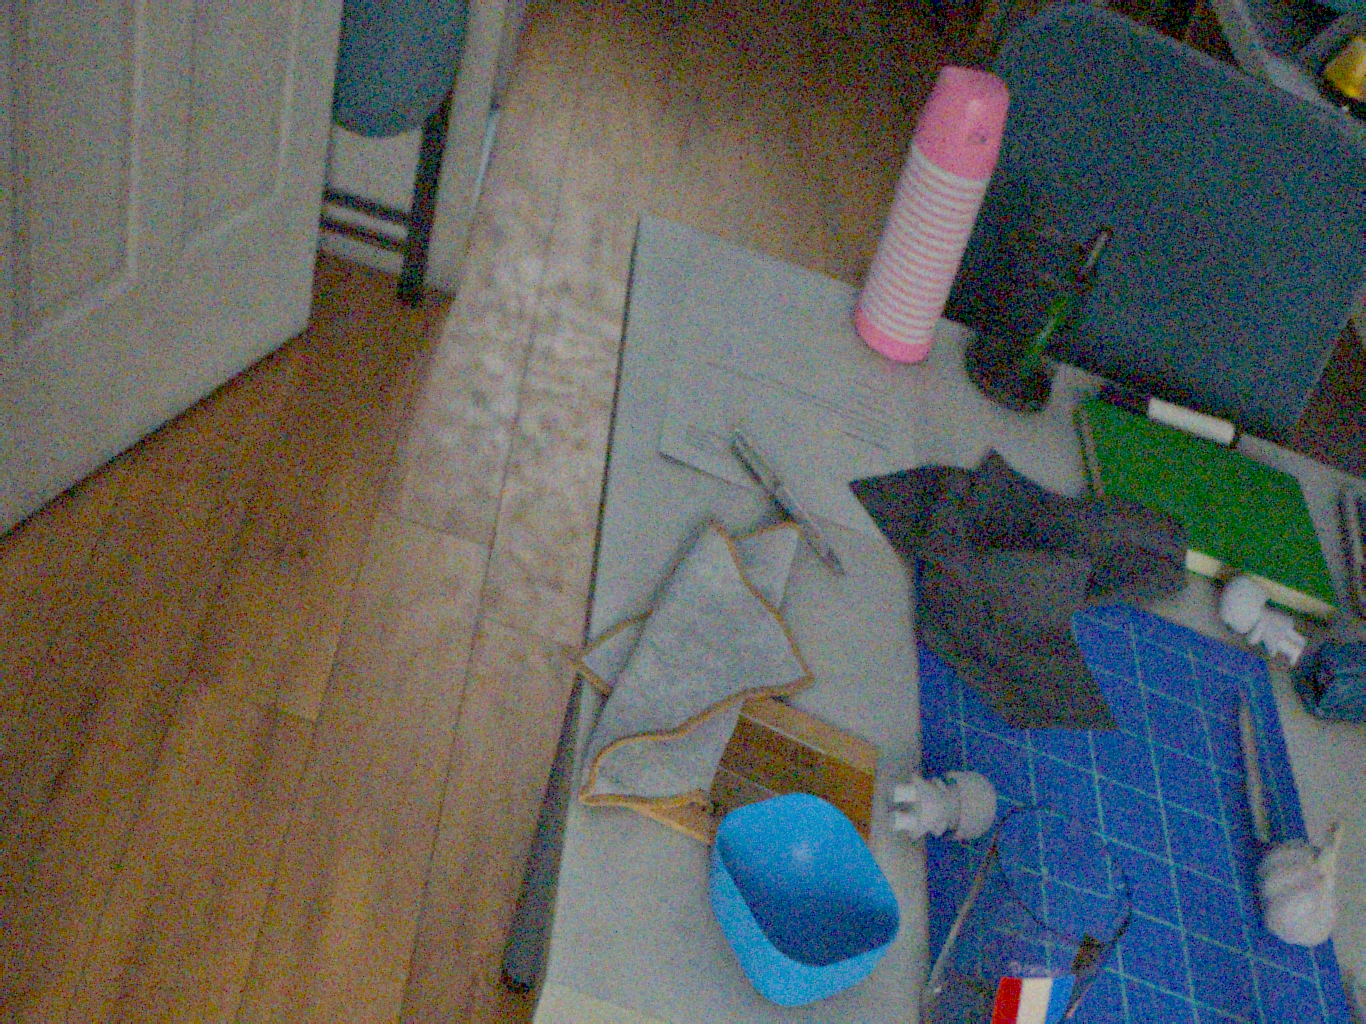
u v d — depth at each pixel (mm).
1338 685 1074
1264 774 1041
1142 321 1389
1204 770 1030
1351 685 1076
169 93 1954
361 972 1782
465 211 2545
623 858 890
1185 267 1348
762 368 1220
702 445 1142
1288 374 1361
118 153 1931
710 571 1035
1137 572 1137
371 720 2016
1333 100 1872
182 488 2217
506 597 2205
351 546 2208
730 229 2957
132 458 2236
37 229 1873
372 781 1955
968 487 1162
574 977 834
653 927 864
